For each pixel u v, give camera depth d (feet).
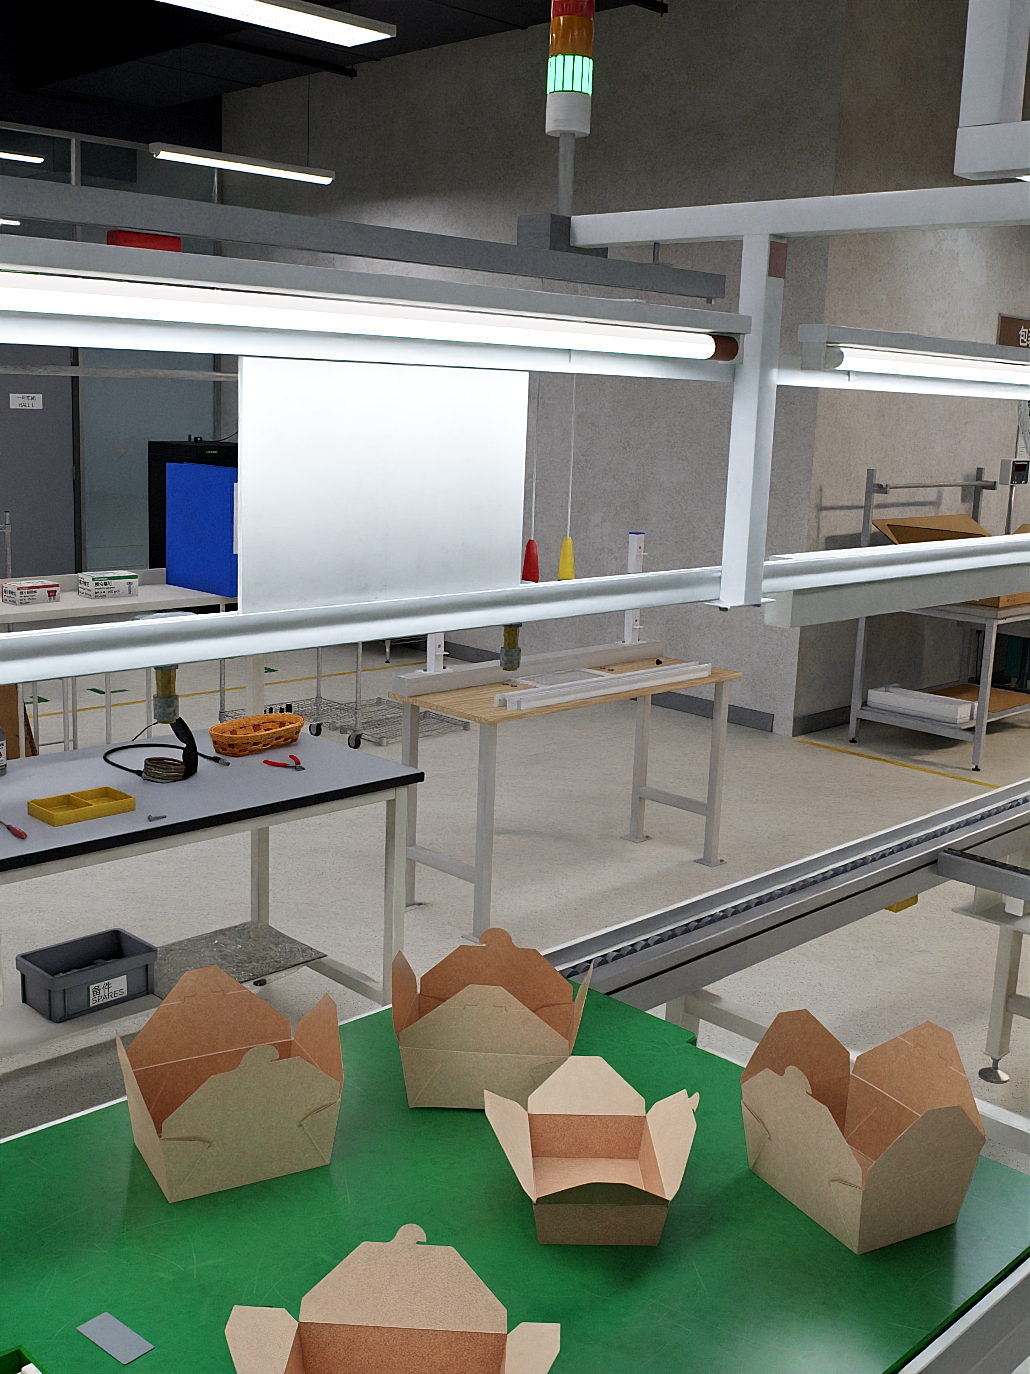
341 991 13.428
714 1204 5.390
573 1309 4.730
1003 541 7.918
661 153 25.002
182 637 4.197
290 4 17.147
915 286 24.856
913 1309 4.787
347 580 4.629
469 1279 4.359
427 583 4.878
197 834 10.291
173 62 27.387
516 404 5.033
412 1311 4.333
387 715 24.867
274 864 16.916
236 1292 4.746
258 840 13.156
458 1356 4.317
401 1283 4.359
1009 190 4.913
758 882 9.219
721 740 17.243
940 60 24.241
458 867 14.924
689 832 18.808
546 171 26.996
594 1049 6.650
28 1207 5.181
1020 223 4.979
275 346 4.250
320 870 16.771
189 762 11.228
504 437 5.019
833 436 23.812
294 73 28.040
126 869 16.529
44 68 29.869
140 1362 4.377
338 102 31.147
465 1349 4.315
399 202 30.081
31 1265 4.838
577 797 20.248
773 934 8.927
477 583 5.046
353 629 4.650
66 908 15.232
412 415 4.705
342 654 30.368
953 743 24.406
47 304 3.455
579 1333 4.607
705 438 25.035
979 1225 5.302
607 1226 5.074
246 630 4.353
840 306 23.324
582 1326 4.643
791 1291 4.867
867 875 9.654
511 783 20.842
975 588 7.817
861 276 23.614
